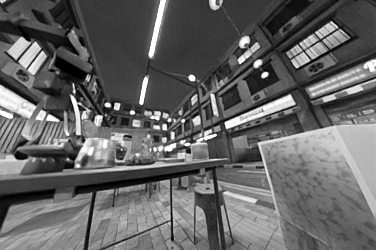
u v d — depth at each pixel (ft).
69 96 0.786
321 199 1.377
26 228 2.951
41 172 0.580
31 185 0.440
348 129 1.236
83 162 0.862
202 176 11.255
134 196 6.089
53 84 0.676
